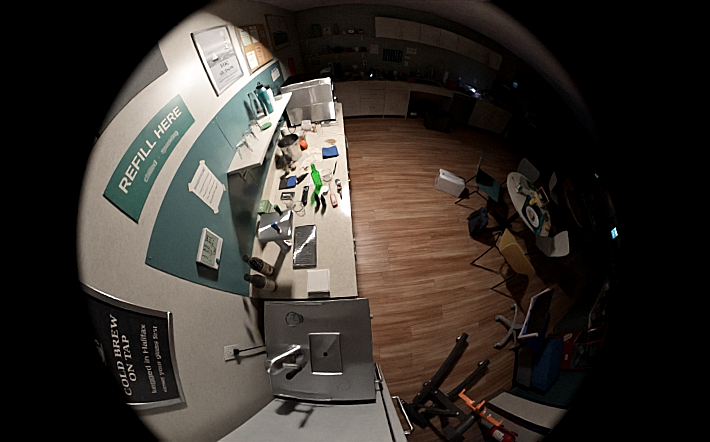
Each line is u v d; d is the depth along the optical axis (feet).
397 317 5.507
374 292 5.881
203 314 1.668
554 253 3.911
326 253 3.491
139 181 0.719
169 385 0.615
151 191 0.932
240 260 2.820
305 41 5.245
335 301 3.051
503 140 9.227
